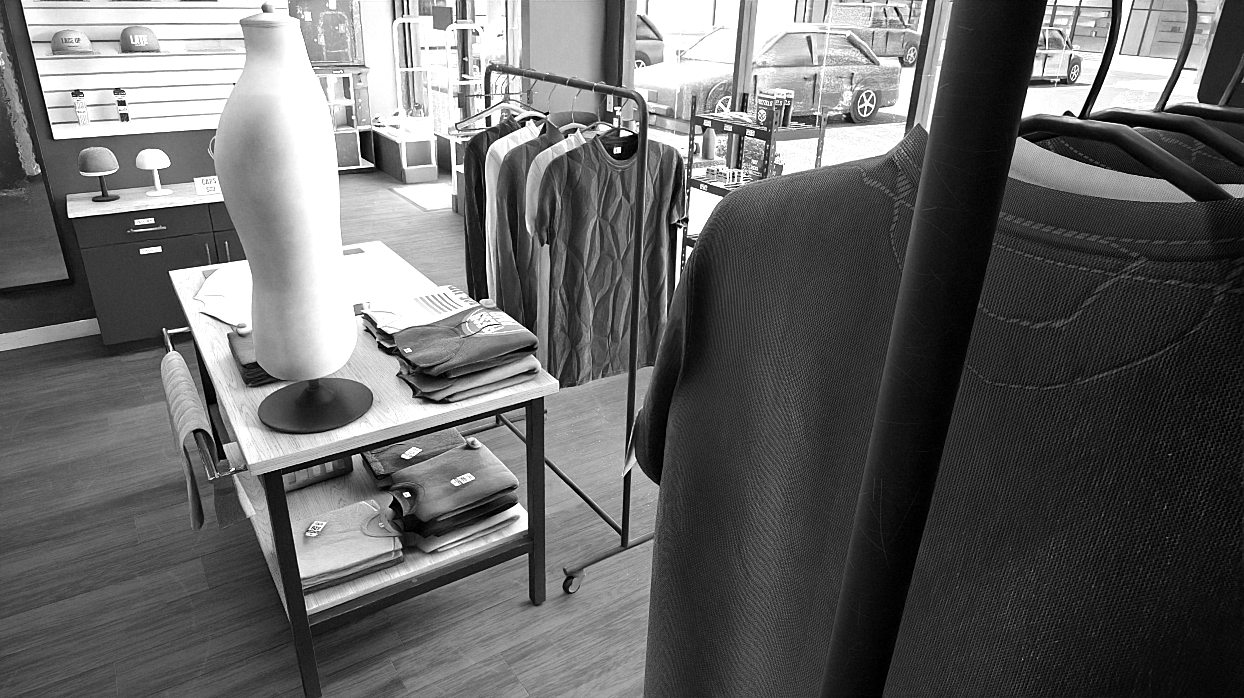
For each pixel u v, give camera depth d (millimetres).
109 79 3806
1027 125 298
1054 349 296
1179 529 267
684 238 4429
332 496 2463
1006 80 229
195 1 3668
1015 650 334
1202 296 250
